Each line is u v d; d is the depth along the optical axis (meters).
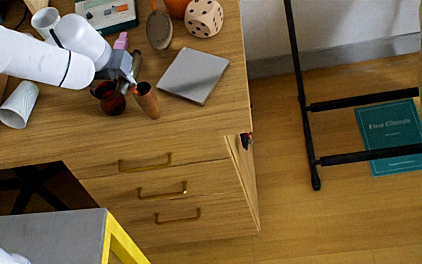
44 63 1.107
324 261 1.844
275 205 1.997
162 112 1.405
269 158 2.110
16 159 1.432
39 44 1.109
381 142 2.031
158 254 1.998
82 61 1.173
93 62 1.296
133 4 1.587
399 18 2.095
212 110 1.372
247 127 1.326
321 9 2.052
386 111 2.098
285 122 2.182
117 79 1.505
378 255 1.814
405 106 2.091
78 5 1.641
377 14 2.077
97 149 1.392
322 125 2.136
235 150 1.548
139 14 1.629
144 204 1.667
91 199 2.195
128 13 1.570
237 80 1.406
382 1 2.026
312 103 2.080
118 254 1.431
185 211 1.707
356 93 2.180
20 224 1.334
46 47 1.113
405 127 2.042
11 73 1.102
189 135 1.349
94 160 1.466
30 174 2.114
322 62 2.262
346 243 1.860
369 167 1.993
